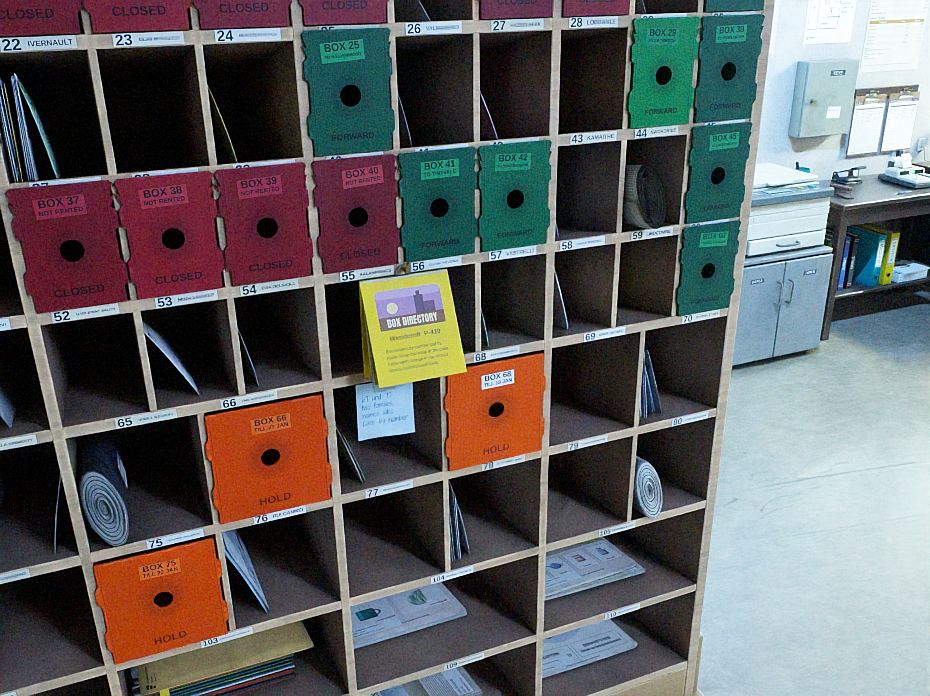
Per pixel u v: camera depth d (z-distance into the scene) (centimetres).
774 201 409.9
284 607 116.7
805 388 416.8
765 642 261.1
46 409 92.7
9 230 85.0
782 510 324.1
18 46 79.7
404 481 114.2
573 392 142.2
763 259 417.4
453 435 114.0
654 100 107.6
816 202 423.0
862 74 474.6
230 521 105.7
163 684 115.7
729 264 121.9
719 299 123.5
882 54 474.6
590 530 131.4
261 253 95.2
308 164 94.1
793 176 429.0
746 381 424.5
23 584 129.3
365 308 100.7
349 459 114.9
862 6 458.1
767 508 325.4
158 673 118.2
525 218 106.5
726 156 115.0
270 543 136.0
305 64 89.8
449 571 122.8
